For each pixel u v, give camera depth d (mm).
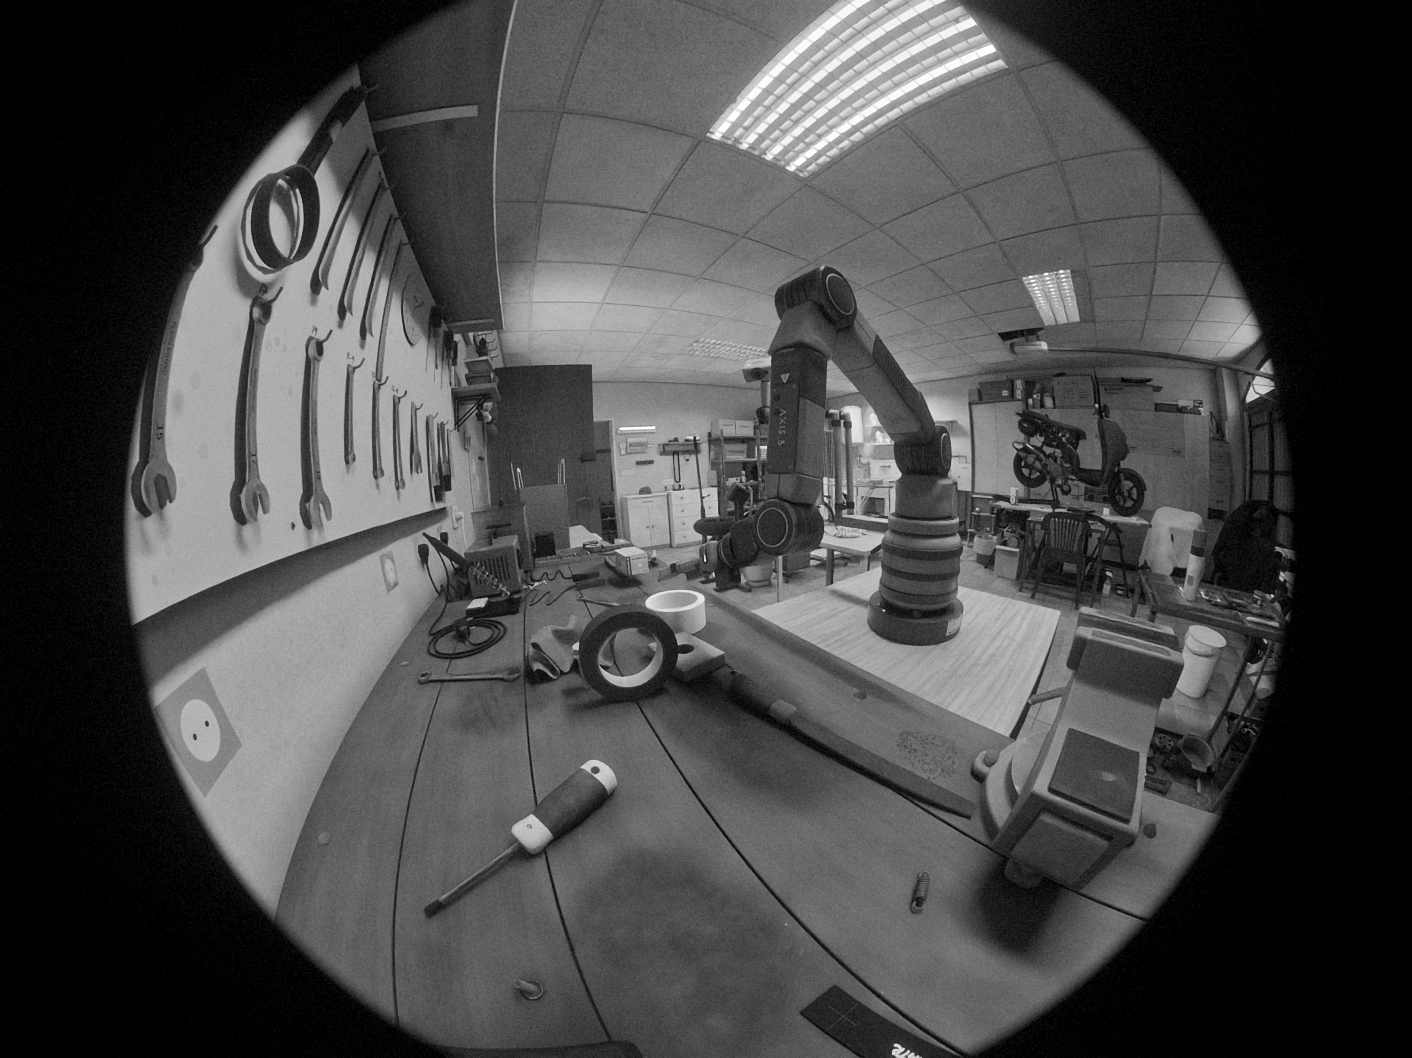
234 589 100
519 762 258
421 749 240
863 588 834
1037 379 3113
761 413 951
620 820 207
